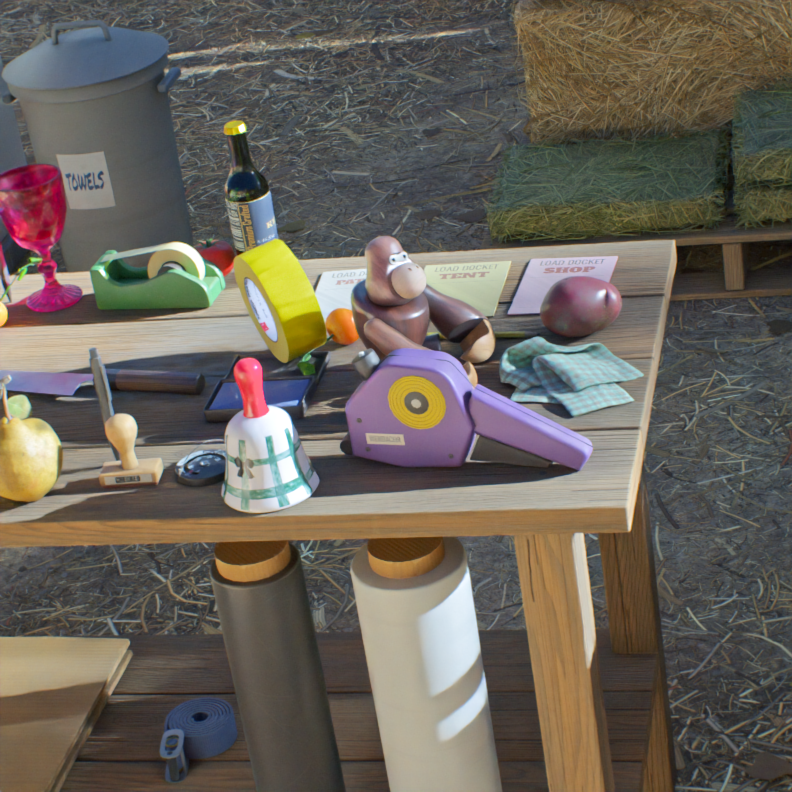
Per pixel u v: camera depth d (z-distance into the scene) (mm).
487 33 5843
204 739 2620
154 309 2551
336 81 5657
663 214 4108
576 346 2274
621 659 2696
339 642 2823
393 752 2292
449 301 2285
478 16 5993
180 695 2766
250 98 5639
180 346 2446
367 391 2078
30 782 2581
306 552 3509
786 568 3261
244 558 2233
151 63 4353
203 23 6319
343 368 2334
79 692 2740
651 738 2763
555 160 4355
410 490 2070
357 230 4718
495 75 5520
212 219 4902
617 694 2630
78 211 4456
